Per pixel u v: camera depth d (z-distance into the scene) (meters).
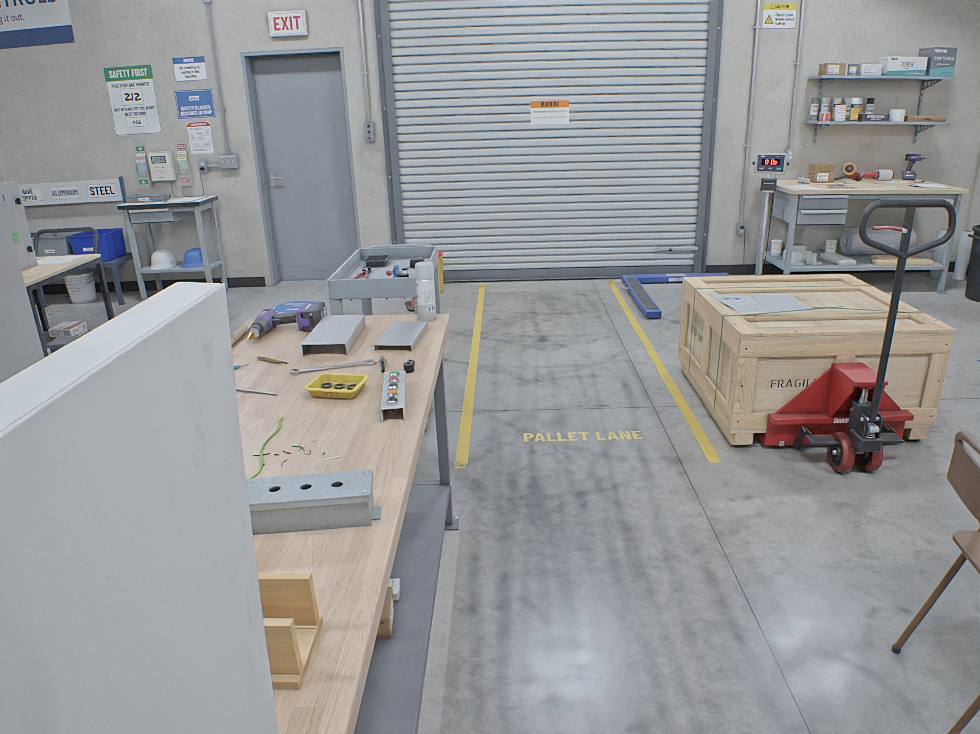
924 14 5.612
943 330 3.021
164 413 0.306
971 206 6.187
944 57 5.482
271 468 1.439
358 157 6.117
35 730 0.215
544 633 2.159
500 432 3.504
